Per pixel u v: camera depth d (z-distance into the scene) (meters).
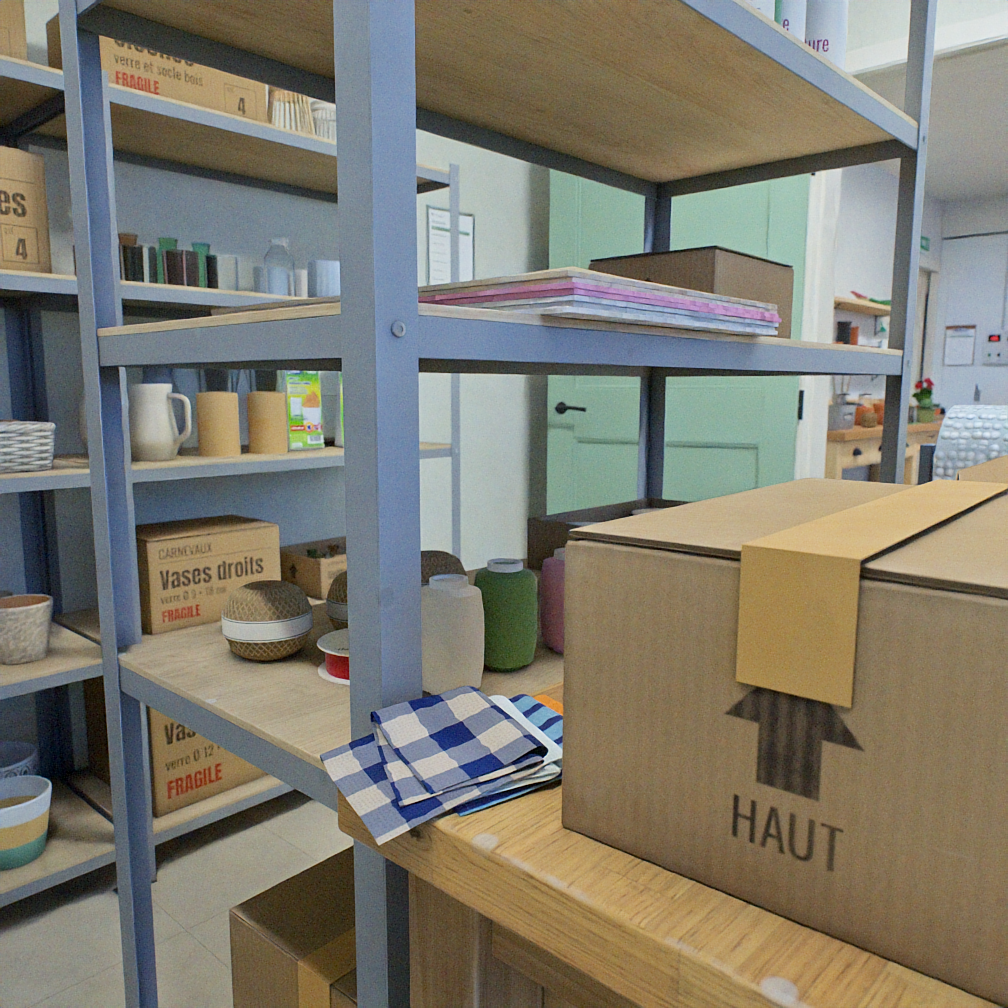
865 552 0.337
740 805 0.370
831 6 1.136
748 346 0.872
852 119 1.130
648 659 0.393
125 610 0.872
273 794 2.117
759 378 2.792
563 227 3.045
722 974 0.334
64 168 2.037
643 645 0.394
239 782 2.102
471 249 3.045
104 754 2.100
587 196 3.000
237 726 0.690
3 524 2.016
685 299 0.724
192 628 1.995
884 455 1.278
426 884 0.504
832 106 1.078
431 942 0.507
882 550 0.364
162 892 1.864
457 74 0.971
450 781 0.466
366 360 0.524
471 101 1.062
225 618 0.814
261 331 0.606
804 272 2.700
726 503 0.510
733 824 0.373
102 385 0.834
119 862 0.886
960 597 0.306
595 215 2.994
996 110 4.589
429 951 0.509
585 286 0.614
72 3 0.753
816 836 0.349
